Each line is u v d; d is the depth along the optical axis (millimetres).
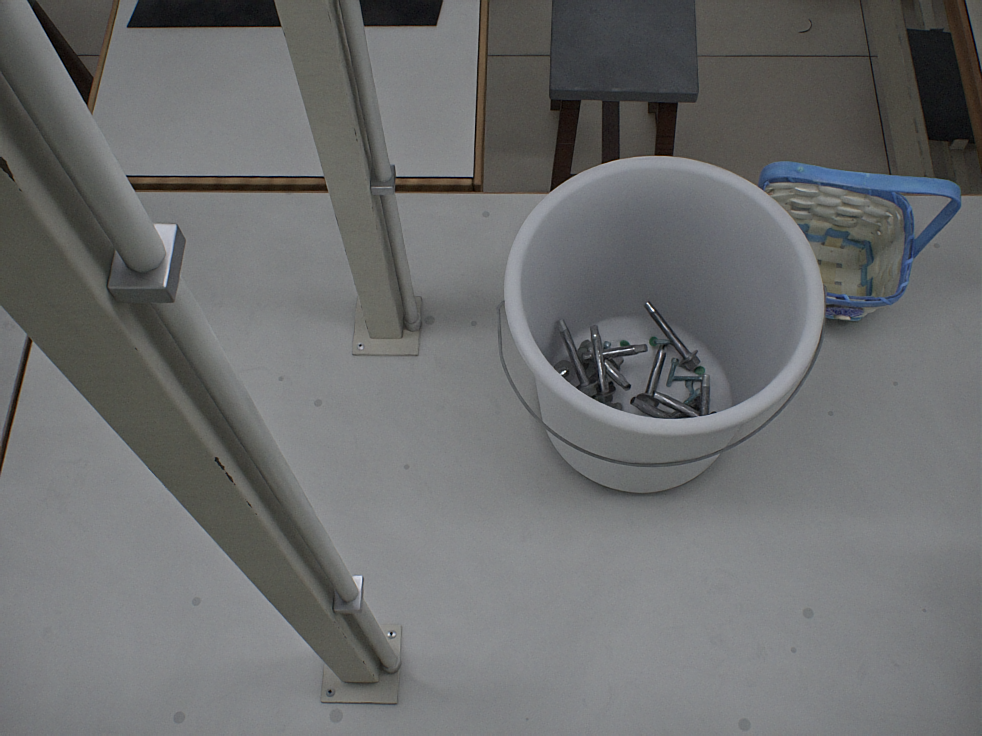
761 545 1156
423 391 1246
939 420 1217
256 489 593
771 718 1077
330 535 1171
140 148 1412
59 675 1110
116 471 1210
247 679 1105
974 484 1182
